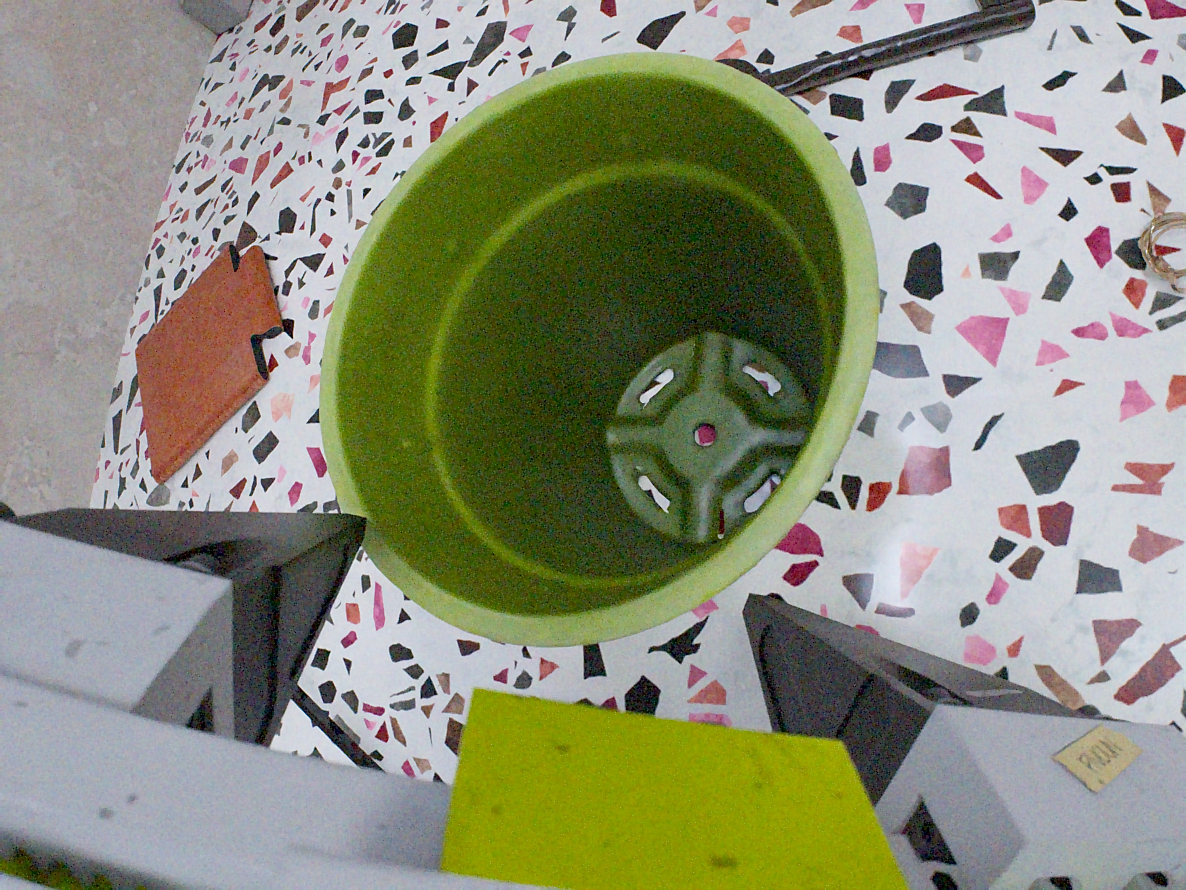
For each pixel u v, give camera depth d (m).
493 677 0.241
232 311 0.346
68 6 0.356
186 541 0.080
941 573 0.184
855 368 0.098
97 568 0.060
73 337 0.384
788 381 0.212
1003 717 0.074
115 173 0.401
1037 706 0.086
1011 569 0.176
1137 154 0.179
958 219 0.200
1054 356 0.181
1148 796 0.064
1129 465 0.167
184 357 0.360
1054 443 0.177
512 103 0.141
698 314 0.214
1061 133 0.190
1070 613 0.167
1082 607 0.165
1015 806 0.060
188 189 0.418
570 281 0.190
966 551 0.182
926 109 0.211
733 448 0.212
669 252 0.185
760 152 0.125
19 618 0.051
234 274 0.353
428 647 0.256
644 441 0.227
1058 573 0.170
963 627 0.178
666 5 0.269
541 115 0.144
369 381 0.155
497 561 0.146
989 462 0.184
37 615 0.052
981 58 0.206
